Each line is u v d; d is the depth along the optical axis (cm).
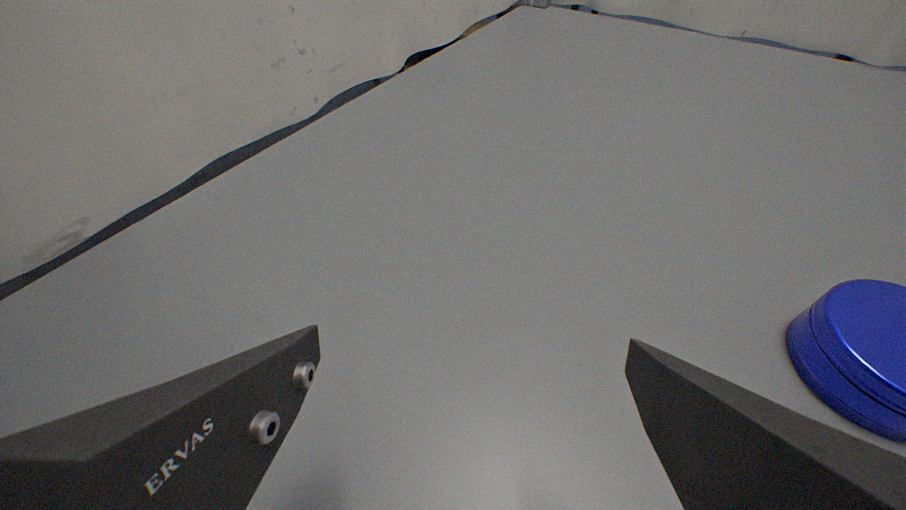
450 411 18.0
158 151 27.9
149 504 5.5
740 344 19.9
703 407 6.9
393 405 18.2
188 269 24.2
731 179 29.0
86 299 22.8
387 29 39.3
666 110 36.1
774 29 46.2
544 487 15.8
